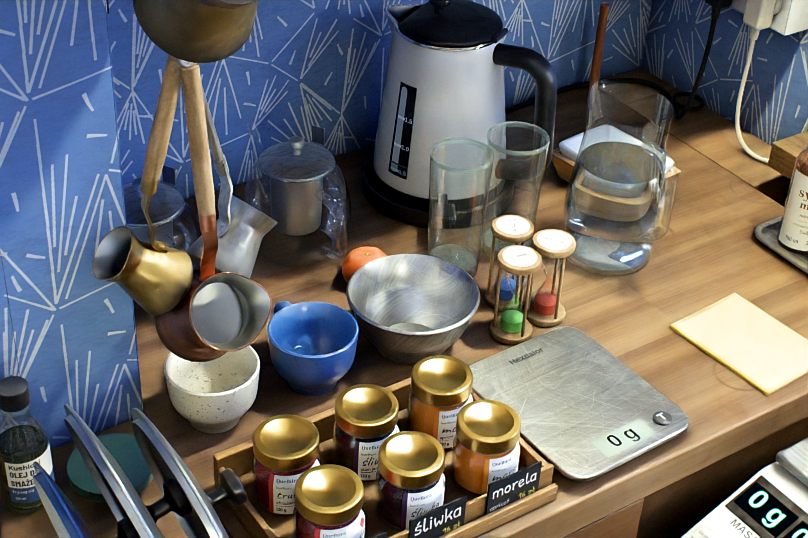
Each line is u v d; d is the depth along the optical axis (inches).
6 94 38.79
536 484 44.81
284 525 43.54
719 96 69.03
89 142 41.21
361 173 62.72
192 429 47.69
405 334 48.73
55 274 43.05
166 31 35.61
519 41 67.24
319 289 54.99
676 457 47.85
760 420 50.01
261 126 60.80
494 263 57.11
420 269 52.98
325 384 48.65
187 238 57.61
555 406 48.54
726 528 48.43
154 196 51.73
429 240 58.34
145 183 40.60
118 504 41.88
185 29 35.29
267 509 44.10
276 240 57.80
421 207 59.04
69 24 38.77
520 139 66.07
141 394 47.86
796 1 61.08
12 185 40.46
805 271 57.07
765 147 66.54
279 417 43.92
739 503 48.88
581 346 51.52
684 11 69.40
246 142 60.79
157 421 47.95
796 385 51.27
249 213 43.37
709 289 56.25
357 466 44.80
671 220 60.57
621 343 52.93
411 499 42.51
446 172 58.00
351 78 62.33
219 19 34.88
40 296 43.16
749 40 66.12
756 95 66.79
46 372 44.91
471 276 56.24
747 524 48.25
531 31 67.35
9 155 39.88
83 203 42.24
